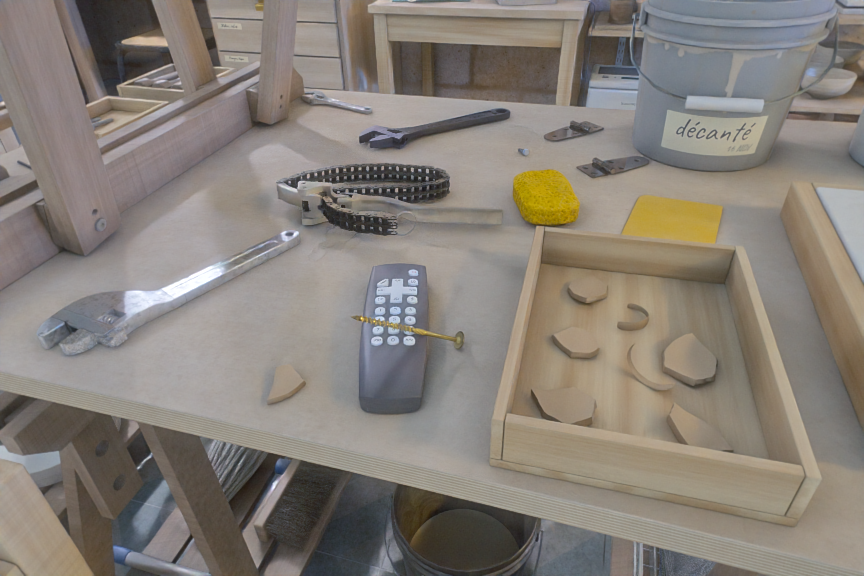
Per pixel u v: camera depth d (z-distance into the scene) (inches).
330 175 28.54
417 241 24.72
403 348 17.83
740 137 28.27
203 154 32.38
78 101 21.33
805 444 13.42
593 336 18.91
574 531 50.05
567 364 17.86
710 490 13.69
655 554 42.43
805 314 20.08
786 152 31.24
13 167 32.12
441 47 103.57
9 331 20.40
